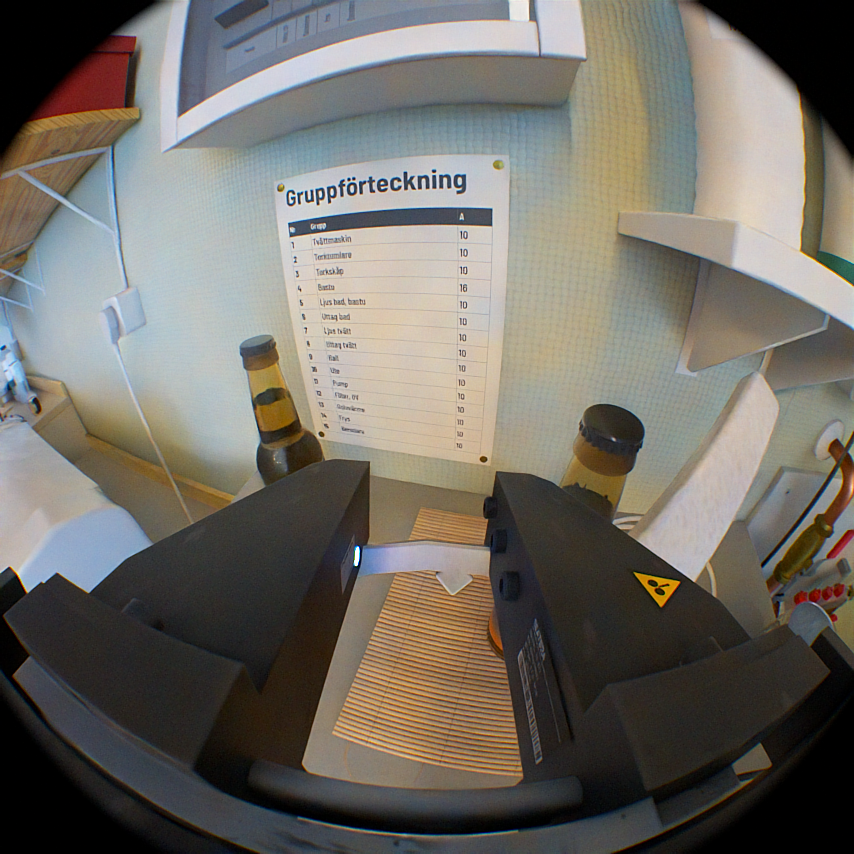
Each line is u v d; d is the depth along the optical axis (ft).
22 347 2.331
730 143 0.207
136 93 0.541
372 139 0.682
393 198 0.767
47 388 2.332
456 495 1.294
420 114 0.617
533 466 1.166
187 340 1.264
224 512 0.197
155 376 1.486
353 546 0.246
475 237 0.783
